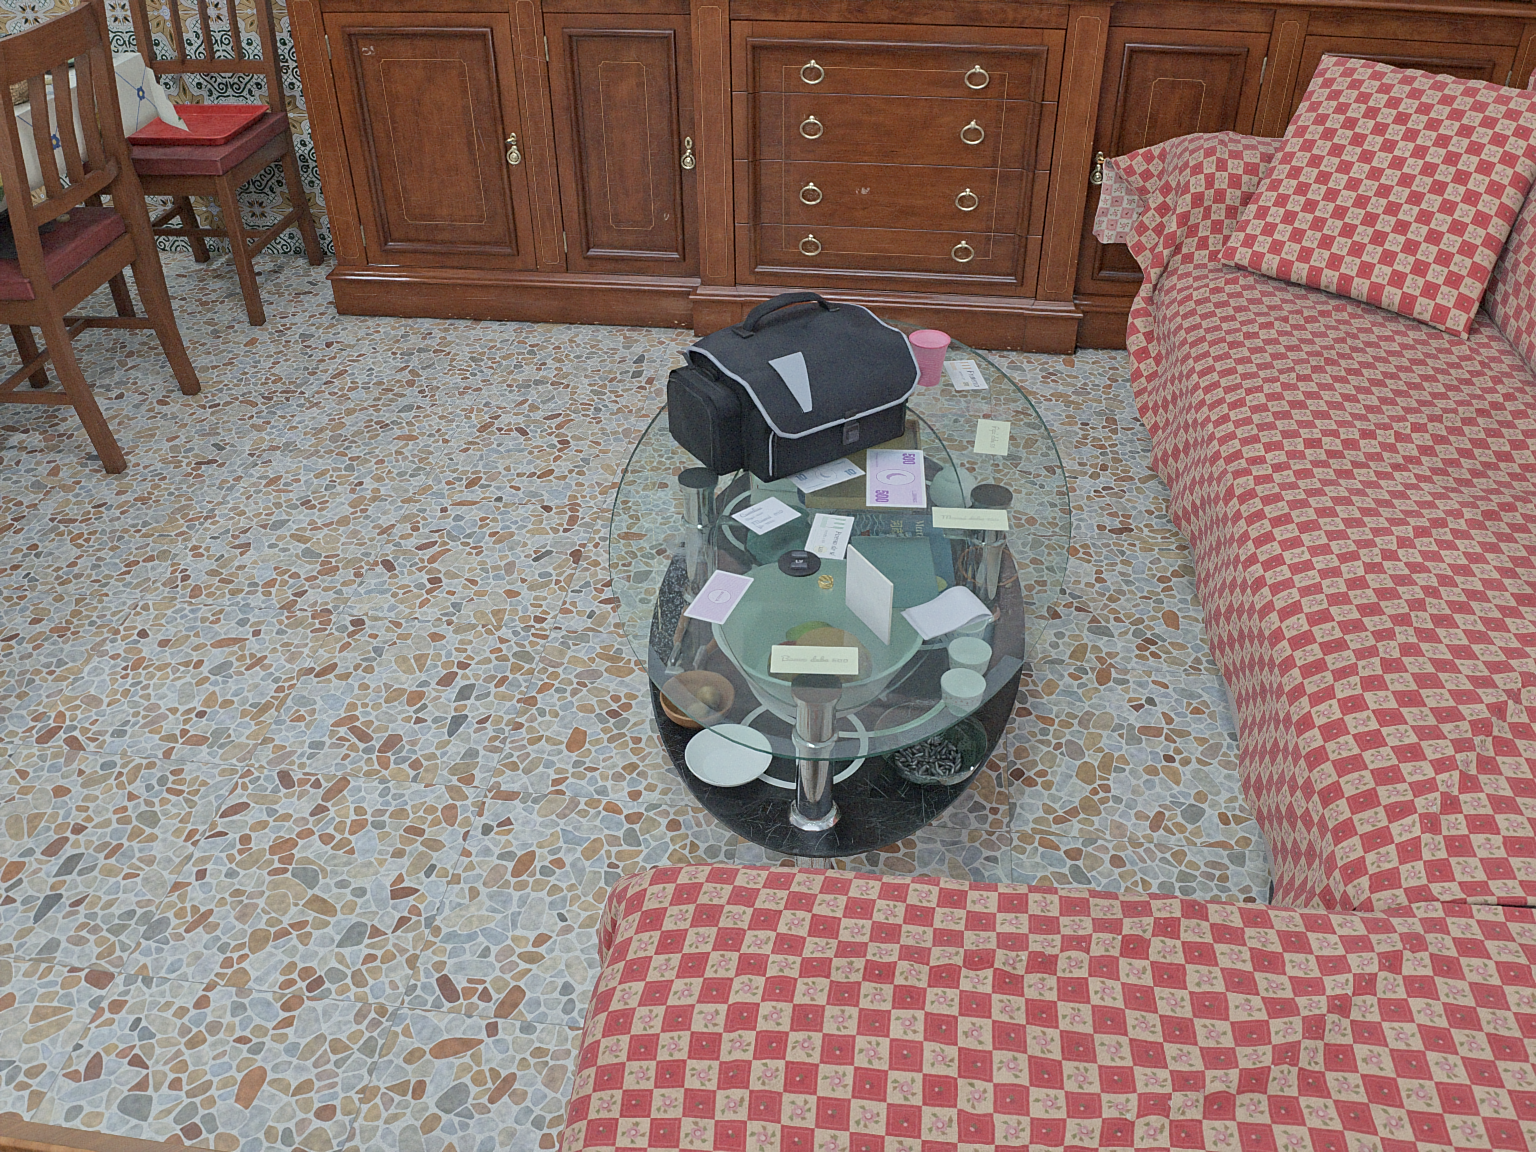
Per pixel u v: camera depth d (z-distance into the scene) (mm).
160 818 1964
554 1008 1687
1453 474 1978
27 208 2452
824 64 2913
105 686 2218
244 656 2285
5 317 2593
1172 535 2582
